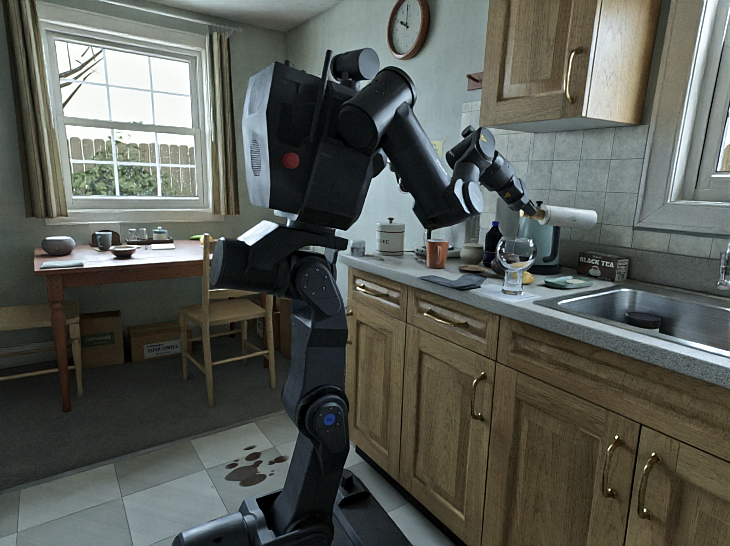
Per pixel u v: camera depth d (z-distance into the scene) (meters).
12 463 1.987
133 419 2.338
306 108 0.974
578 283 1.380
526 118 1.472
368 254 1.863
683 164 1.450
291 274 1.073
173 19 3.069
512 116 1.514
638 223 1.515
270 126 0.946
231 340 3.456
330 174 1.008
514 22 1.483
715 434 0.882
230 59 3.306
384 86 0.877
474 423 1.385
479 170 1.152
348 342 1.921
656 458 0.963
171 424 2.299
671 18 1.397
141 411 2.416
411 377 1.616
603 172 1.605
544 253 1.574
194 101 3.323
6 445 2.112
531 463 1.230
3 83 2.668
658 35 1.445
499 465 1.320
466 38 2.060
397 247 1.873
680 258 1.425
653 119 1.455
